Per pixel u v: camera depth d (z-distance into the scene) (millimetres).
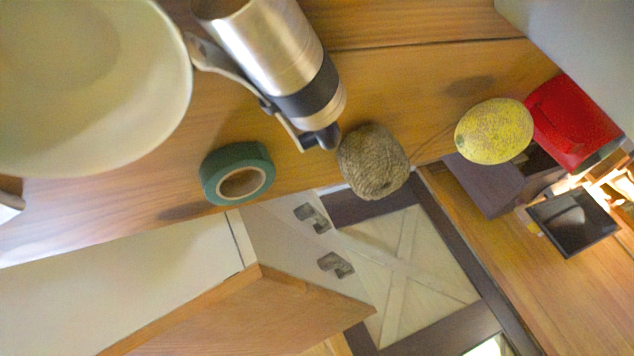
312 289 611
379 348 1621
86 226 307
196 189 331
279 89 213
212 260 482
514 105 391
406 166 340
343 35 261
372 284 1813
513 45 359
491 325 1784
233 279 461
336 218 1992
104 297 521
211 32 175
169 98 203
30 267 599
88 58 191
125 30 184
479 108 398
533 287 1965
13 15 160
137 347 471
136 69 201
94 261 553
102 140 211
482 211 2154
